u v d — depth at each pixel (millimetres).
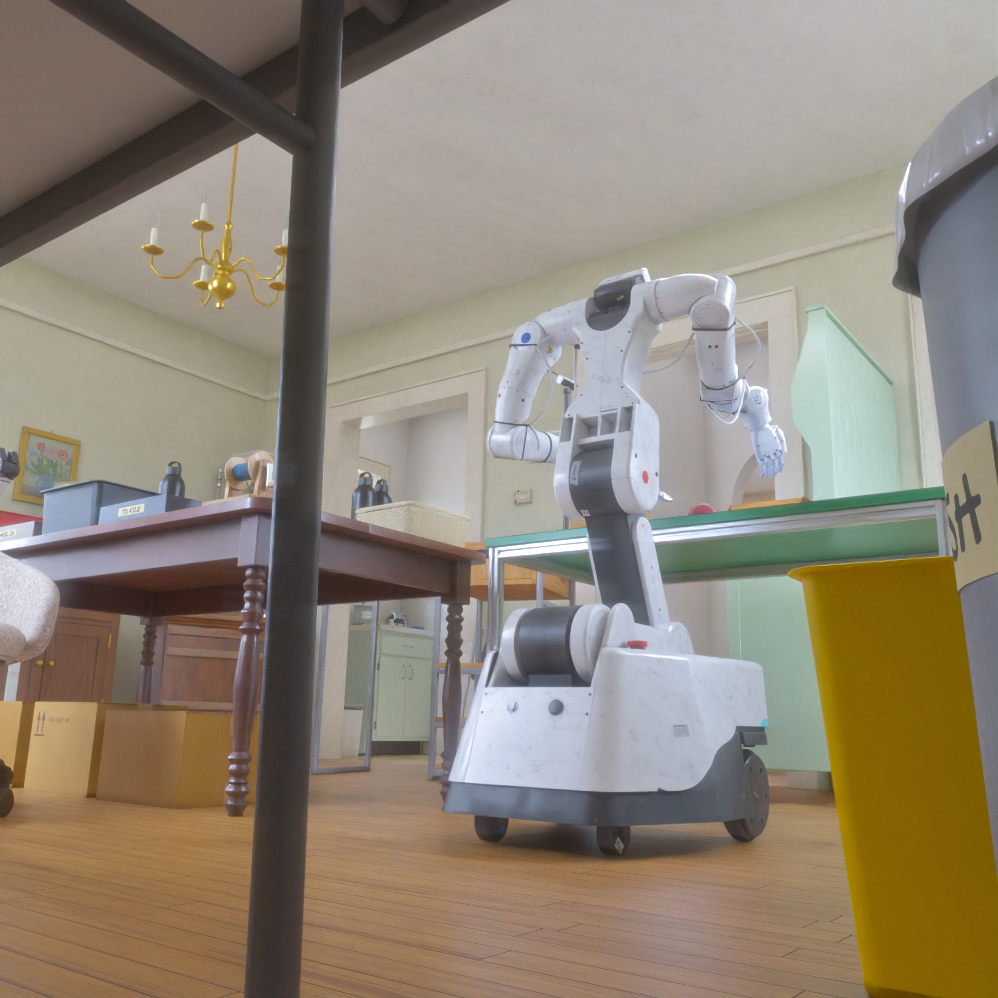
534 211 4791
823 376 3330
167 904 1173
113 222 5009
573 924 1120
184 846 1704
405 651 7025
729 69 3726
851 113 3969
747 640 3307
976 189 520
